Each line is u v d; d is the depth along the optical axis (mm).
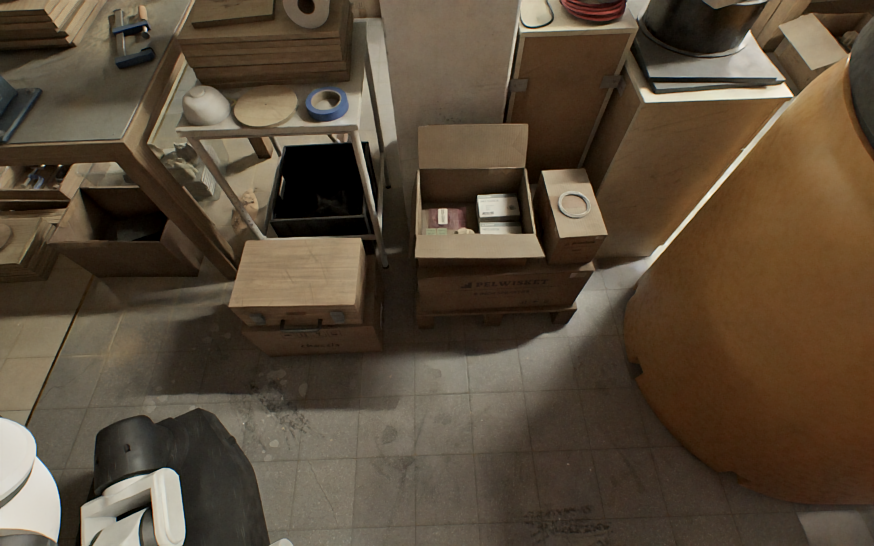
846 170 712
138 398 1475
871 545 1211
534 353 1527
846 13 2159
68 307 1666
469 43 1058
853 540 1218
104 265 1649
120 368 1532
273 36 1037
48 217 1827
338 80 1149
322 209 1658
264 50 1062
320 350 1502
